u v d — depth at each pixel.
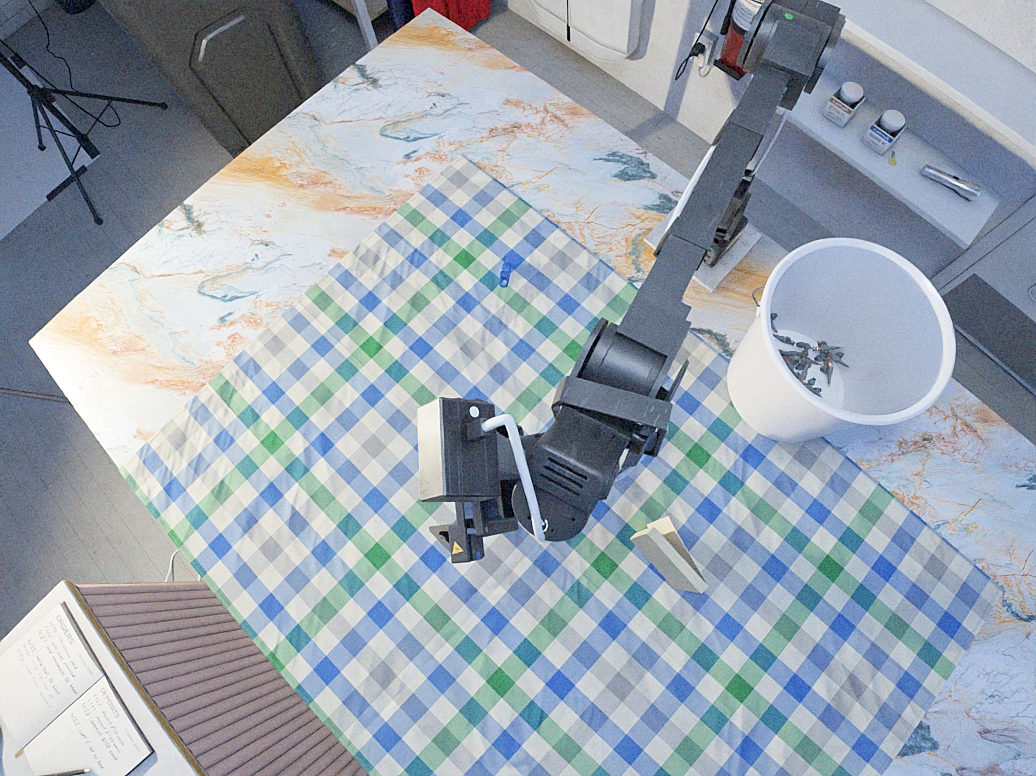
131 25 1.556
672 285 0.446
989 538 0.907
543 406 1.005
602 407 0.410
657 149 2.241
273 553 0.945
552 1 2.088
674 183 1.136
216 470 0.991
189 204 1.167
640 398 0.410
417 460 0.984
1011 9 1.155
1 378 2.050
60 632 1.041
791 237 2.103
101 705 1.003
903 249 1.902
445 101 1.221
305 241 1.126
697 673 0.866
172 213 1.162
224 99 1.936
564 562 0.925
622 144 1.169
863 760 0.815
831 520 0.928
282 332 1.067
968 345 1.950
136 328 1.083
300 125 1.218
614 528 0.939
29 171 2.355
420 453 0.387
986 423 0.966
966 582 0.887
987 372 1.917
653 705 0.855
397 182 1.160
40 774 0.963
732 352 1.024
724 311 1.048
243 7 1.728
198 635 1.361
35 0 2.644
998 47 1.236
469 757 0.842
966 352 1.943
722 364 1.017
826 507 0.935
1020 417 1.863
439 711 0.863
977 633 0.862
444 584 0.921
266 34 1.840
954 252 1.751
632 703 0.857
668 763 0.829
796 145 1.933
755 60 0.540
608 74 2.368
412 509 0.960
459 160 1.170
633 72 2.258
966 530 0.913
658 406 0.407
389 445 0.994
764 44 0.526
